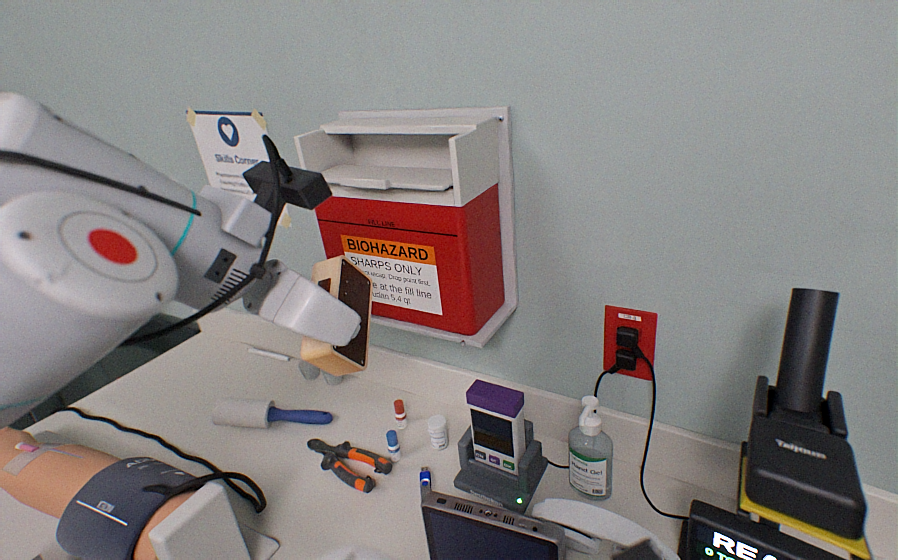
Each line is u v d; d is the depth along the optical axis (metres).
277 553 0.761
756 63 0.544
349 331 0.518
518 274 0.800
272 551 0.751
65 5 1.071
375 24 0.741
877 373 0.619
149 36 0.995
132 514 0.661
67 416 1.124
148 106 1.093
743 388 0.699
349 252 0.785
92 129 1.233
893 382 0.617
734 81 0.558
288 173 0.511
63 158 0.377
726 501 0.763
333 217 0.769
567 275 0.757
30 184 0.367
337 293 0.611
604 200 0.680
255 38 0.866
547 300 0.794
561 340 0.814
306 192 0.488
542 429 0.899
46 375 0.362
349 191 0.729
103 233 0.357
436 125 0.675
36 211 0.333
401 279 0.753
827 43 0.518
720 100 0.570
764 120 0.560
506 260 0.785
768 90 0.548
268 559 0.748
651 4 0.565
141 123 1.131
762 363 0.672
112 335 0.356
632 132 0.627
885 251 0.565
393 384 1.063
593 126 0.647
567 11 0.608
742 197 0.600
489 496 0.783
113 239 0.360
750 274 0.631
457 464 0.867
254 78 0.907
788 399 0.505
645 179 0.643
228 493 0.872
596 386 0.793
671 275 0.679
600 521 0.554
